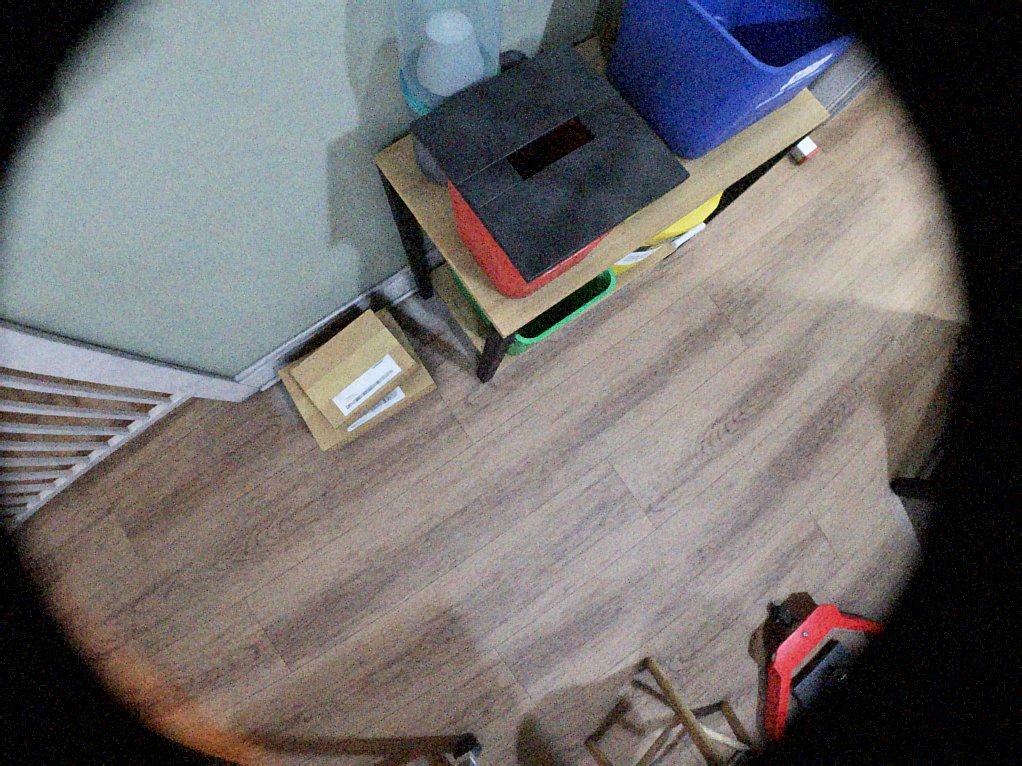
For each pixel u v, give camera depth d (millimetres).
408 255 904
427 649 1030
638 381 1158
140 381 729
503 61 462
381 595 1053
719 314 1195
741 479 1113
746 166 592
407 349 1024
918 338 1191
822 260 1231
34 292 438
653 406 1146
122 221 450
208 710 984
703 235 1237
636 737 988
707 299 1202
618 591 1060
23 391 1129
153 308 614
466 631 1039
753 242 1237
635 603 1054
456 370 1158
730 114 476
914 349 1185
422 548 1075
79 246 436
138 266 525
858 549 1076
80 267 461
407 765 972
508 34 566
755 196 1265
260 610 1040
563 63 391
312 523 1082
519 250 356
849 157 1304
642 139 377
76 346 547
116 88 324
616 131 378
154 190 446
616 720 998
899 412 1148
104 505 1077
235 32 353
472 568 1068
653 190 367
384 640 1033
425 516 1090
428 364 1160
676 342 1178
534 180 367
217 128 432
